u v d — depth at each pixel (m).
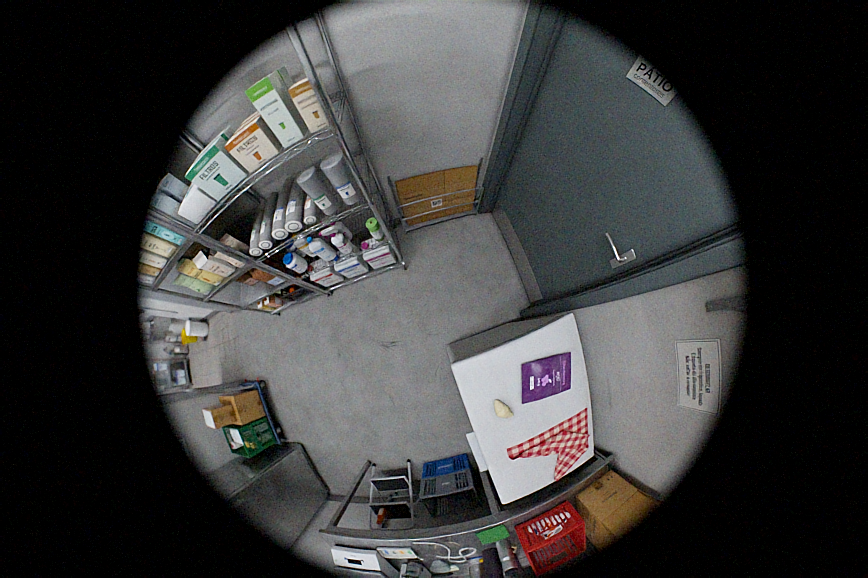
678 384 0.226
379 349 1.425
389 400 1.333
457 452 1.228
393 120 0.665
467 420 1.306
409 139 0.823
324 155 0.695
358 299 1.507
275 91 0.144
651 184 0.285
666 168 0.210
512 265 1.592
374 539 0.327
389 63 0.356
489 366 0.614
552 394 0.564
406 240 1.623
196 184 0.170
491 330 1.331
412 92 0.531
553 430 0.546
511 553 0.248
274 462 0.709
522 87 0.481
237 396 0.820
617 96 0.214
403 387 1.363
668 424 0.225
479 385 0.599
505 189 1.280
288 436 1.147
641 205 0.357
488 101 0.646
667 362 0.283
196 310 1.044
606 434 0.550
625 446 0.400
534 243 1.190
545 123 0.591
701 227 0.167
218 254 0.455
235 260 0.549
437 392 1.360
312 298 1.497
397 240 1.464
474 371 0.610
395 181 1.127
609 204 0.502
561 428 0.546
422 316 1.489
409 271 1.564
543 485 0.470
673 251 0.283
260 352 1.345
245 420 0.776
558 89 0.392
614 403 0.530
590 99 0.308
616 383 0.531
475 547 0.325
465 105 0.663
